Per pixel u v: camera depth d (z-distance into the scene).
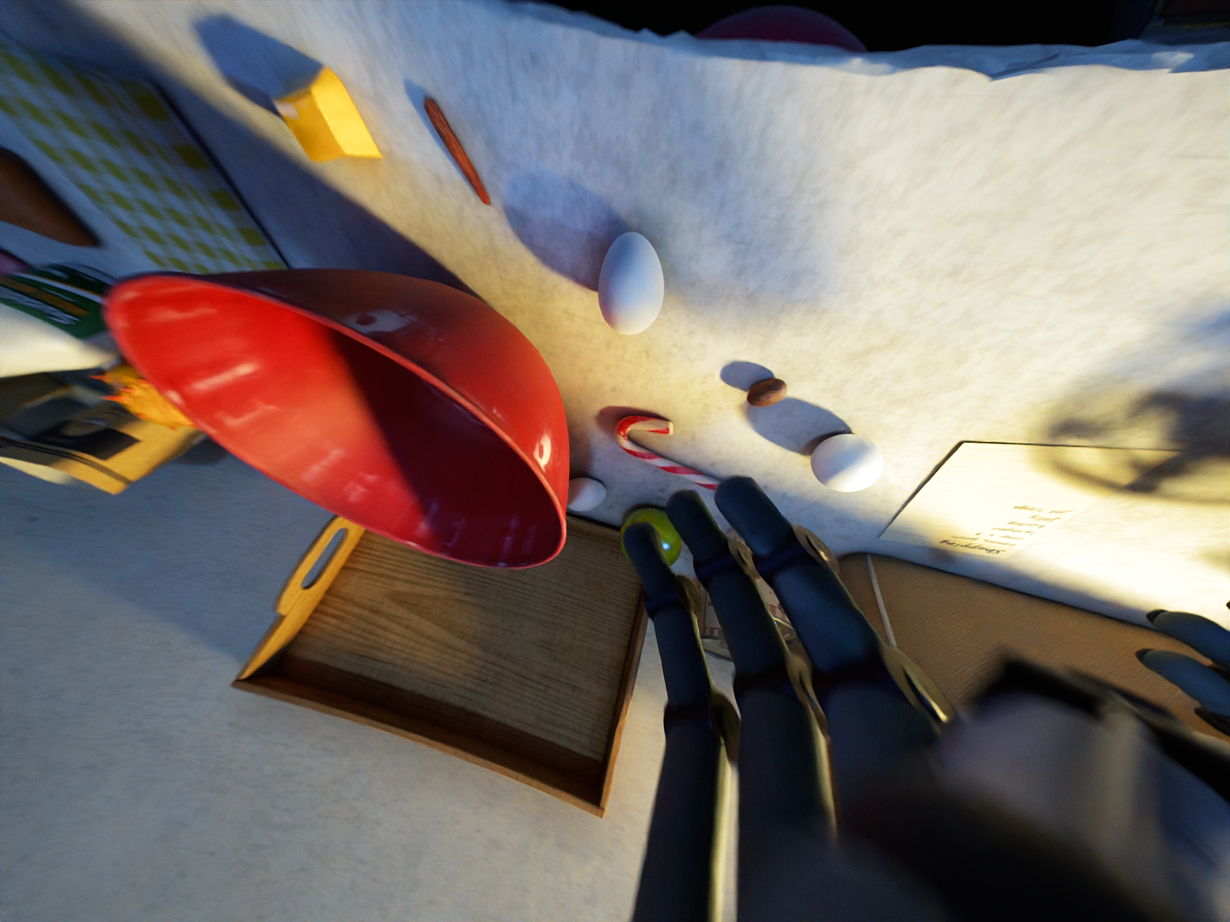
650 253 0.220
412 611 0.516
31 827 0.428
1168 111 0.169
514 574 0.533
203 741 0.462
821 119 0.185
